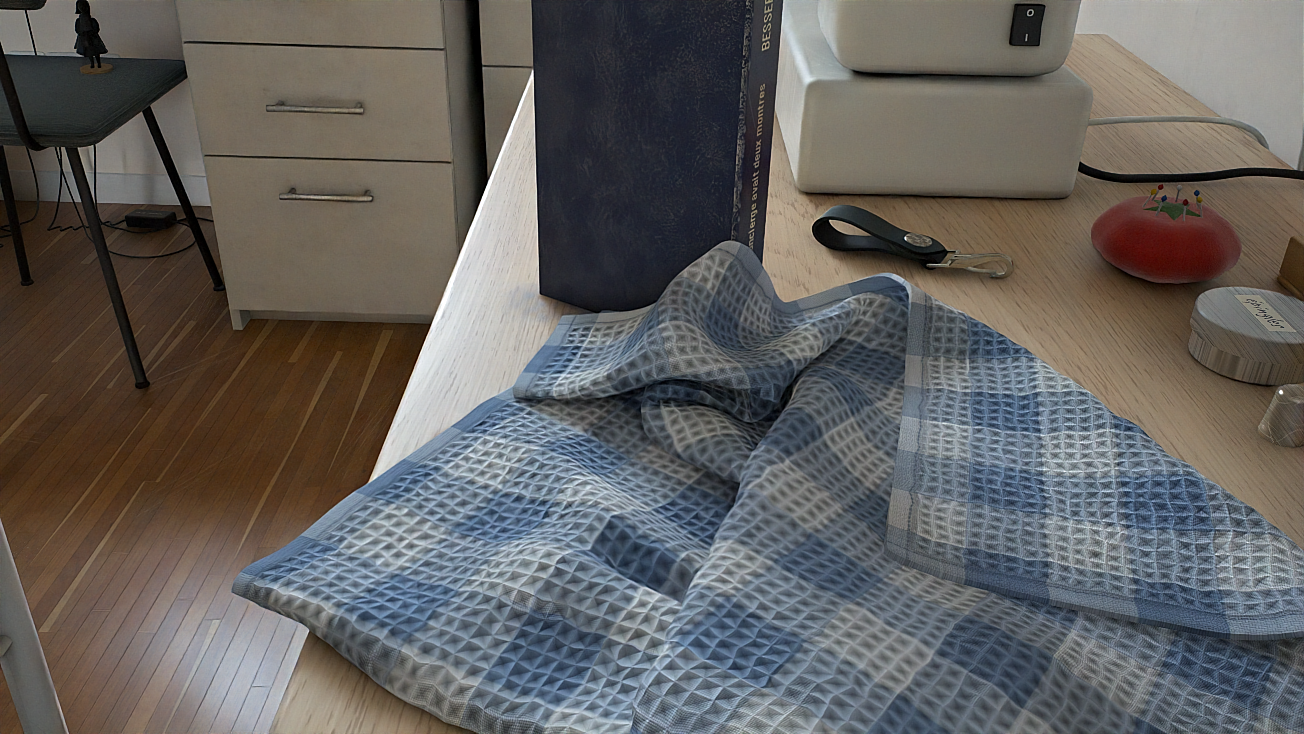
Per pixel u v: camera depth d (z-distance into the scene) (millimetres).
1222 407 489
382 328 2124
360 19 1804
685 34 461
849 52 658
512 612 345
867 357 515
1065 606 370
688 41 462
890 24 645
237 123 1892
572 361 493
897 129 675
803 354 470
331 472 1717
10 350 2022
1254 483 440
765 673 302
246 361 2005
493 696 323
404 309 2057
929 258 602
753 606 329
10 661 475
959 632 338
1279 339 492
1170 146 795
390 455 443
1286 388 460
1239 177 742
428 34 1814
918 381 493
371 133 1896
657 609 339
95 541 1564
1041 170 686
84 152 2583
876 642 324
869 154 683
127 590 1479
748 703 290
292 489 1678
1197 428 473
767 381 449
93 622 1426
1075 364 519
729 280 489
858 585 352
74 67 1942
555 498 400
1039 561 388
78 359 1999
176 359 2006
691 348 448
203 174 2603
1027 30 639
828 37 687
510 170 726
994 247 634
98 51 1896
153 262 2356
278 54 1834
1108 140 804
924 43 650
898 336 522
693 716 287
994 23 644
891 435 454
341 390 1926
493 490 415
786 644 315
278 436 1800
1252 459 454
